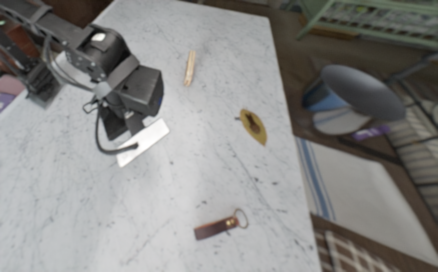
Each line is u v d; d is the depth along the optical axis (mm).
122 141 541
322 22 1678
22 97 686
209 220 403
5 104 1075
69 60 258
